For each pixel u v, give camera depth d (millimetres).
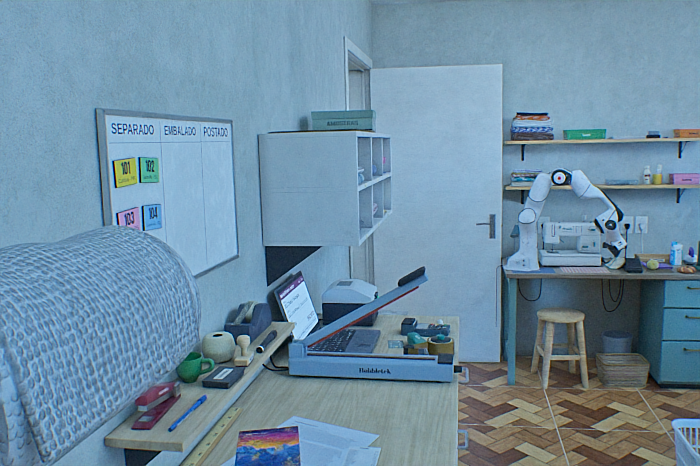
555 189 4403
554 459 3085
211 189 1562
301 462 1384
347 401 1722
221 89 1658
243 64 1826
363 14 4068
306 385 1845
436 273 4422
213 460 1409
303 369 1900
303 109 2521
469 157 4283
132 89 1206
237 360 1438
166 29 1344
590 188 3837
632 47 4185
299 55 2458
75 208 1026
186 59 1445
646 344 4161
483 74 4196
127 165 1157
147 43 1263
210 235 1555
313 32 2691
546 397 3842
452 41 4384
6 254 866
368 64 4202
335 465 1368
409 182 4357
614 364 3927
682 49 4131
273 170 1957
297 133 1928
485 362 4490
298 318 2139
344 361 1877
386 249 4442
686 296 3775
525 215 3916
